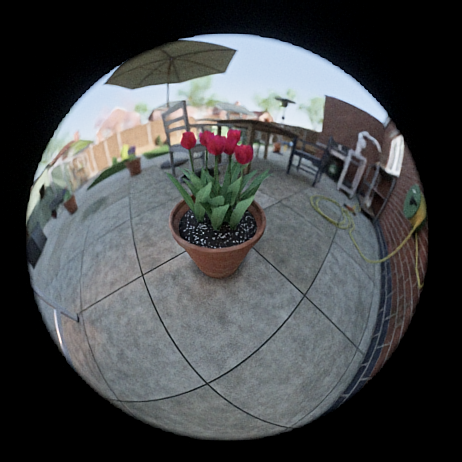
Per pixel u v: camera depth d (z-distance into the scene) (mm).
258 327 420
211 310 468
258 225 425
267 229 813
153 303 457
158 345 331
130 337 318
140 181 1431
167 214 887
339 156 1726
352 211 1128
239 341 381
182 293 510
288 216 930
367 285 472
